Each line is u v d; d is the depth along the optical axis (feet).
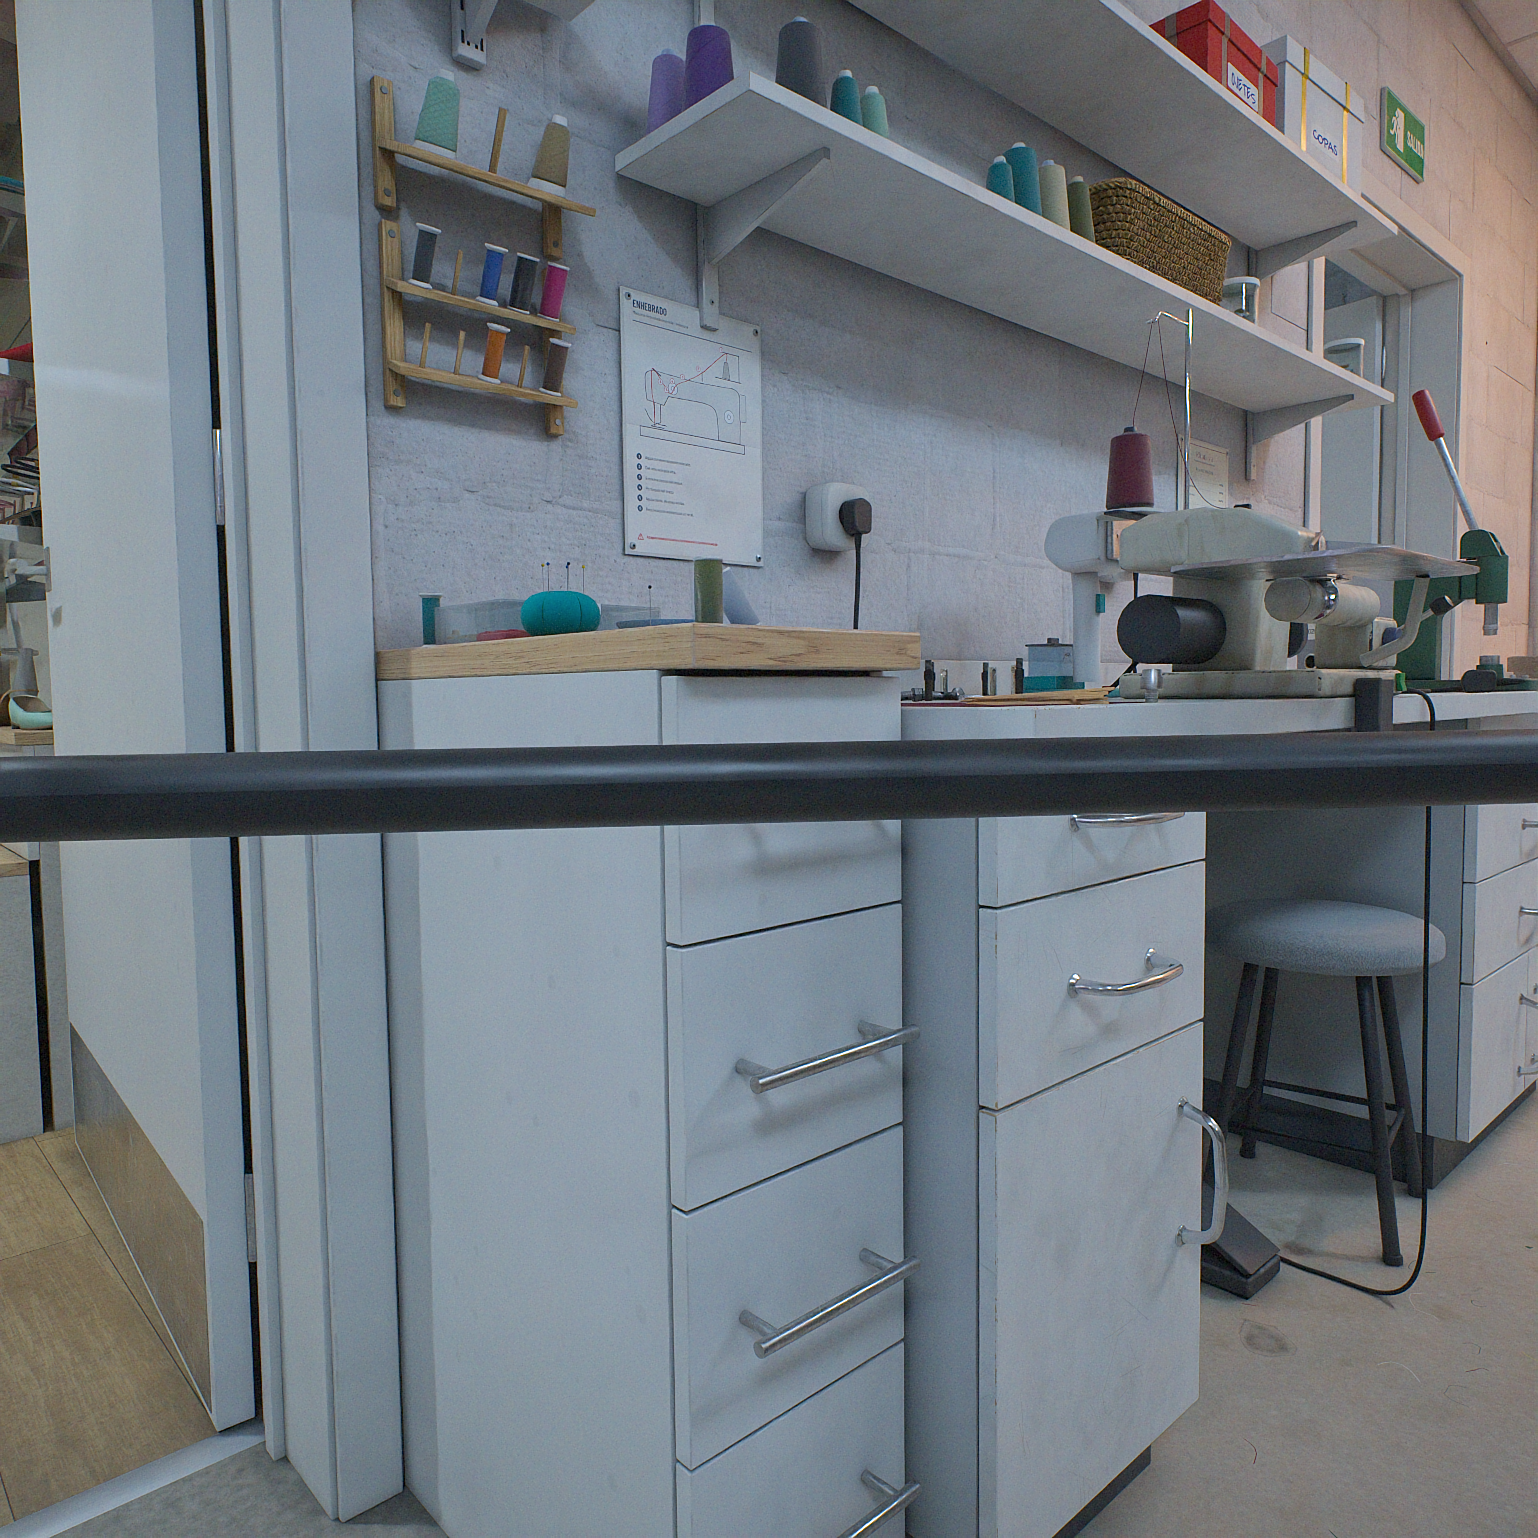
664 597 4.331
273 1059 3.743
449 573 3.713
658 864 2.475
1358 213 7.064
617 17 4.084
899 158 3.994
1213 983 6.597
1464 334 10.827
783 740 2.626
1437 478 10.987
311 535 3.358
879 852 2.877
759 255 4.600
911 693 4.571
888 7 4.877
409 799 0.788
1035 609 6.065
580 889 2.719
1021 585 5.967
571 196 3.979
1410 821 5.761
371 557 3.525
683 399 4.340
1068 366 6.198
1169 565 4.075
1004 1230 2.837
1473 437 11.277
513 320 3.841
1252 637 4.438
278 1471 3.788
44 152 5.584
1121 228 5.183
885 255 4.845
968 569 5.645
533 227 3.879
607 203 4.084
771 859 2.614
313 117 3.317
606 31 4.054
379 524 3.537
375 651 3.543
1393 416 11.251
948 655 5.558
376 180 3.467
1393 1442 3.862
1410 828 5.763
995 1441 2.852
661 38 4.223
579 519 4.052
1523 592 12.771
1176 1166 3.469
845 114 3.894
